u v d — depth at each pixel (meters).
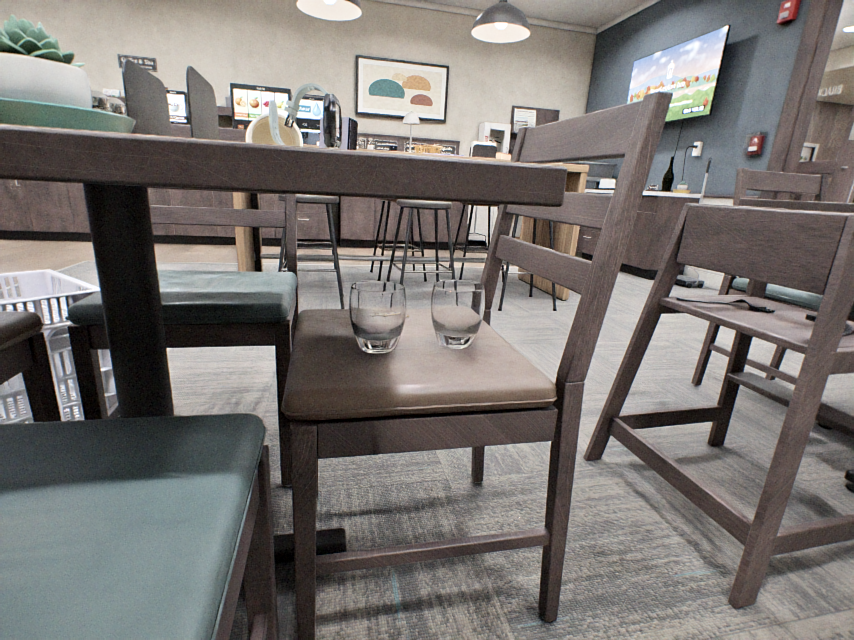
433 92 5.398
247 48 4.880
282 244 2.481
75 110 0.395
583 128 0.712
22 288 1.412
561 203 0.315
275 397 1.560
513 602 0.834
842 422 1.029
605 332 2.526
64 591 0.287
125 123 0.445
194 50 4.781
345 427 0.600
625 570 0.920
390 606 0.812
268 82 5.016
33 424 0.470
